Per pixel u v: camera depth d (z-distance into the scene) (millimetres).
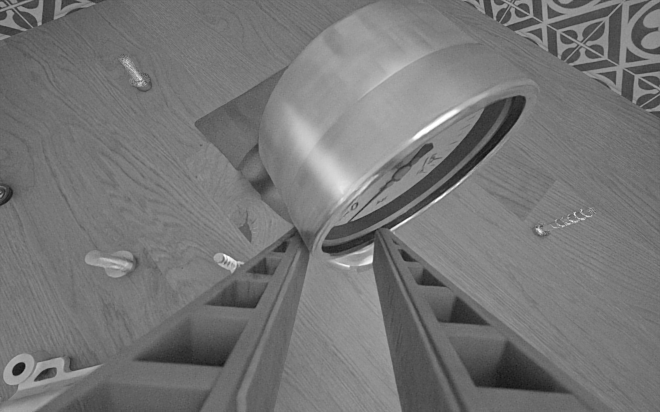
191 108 433
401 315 58
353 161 51
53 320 302
